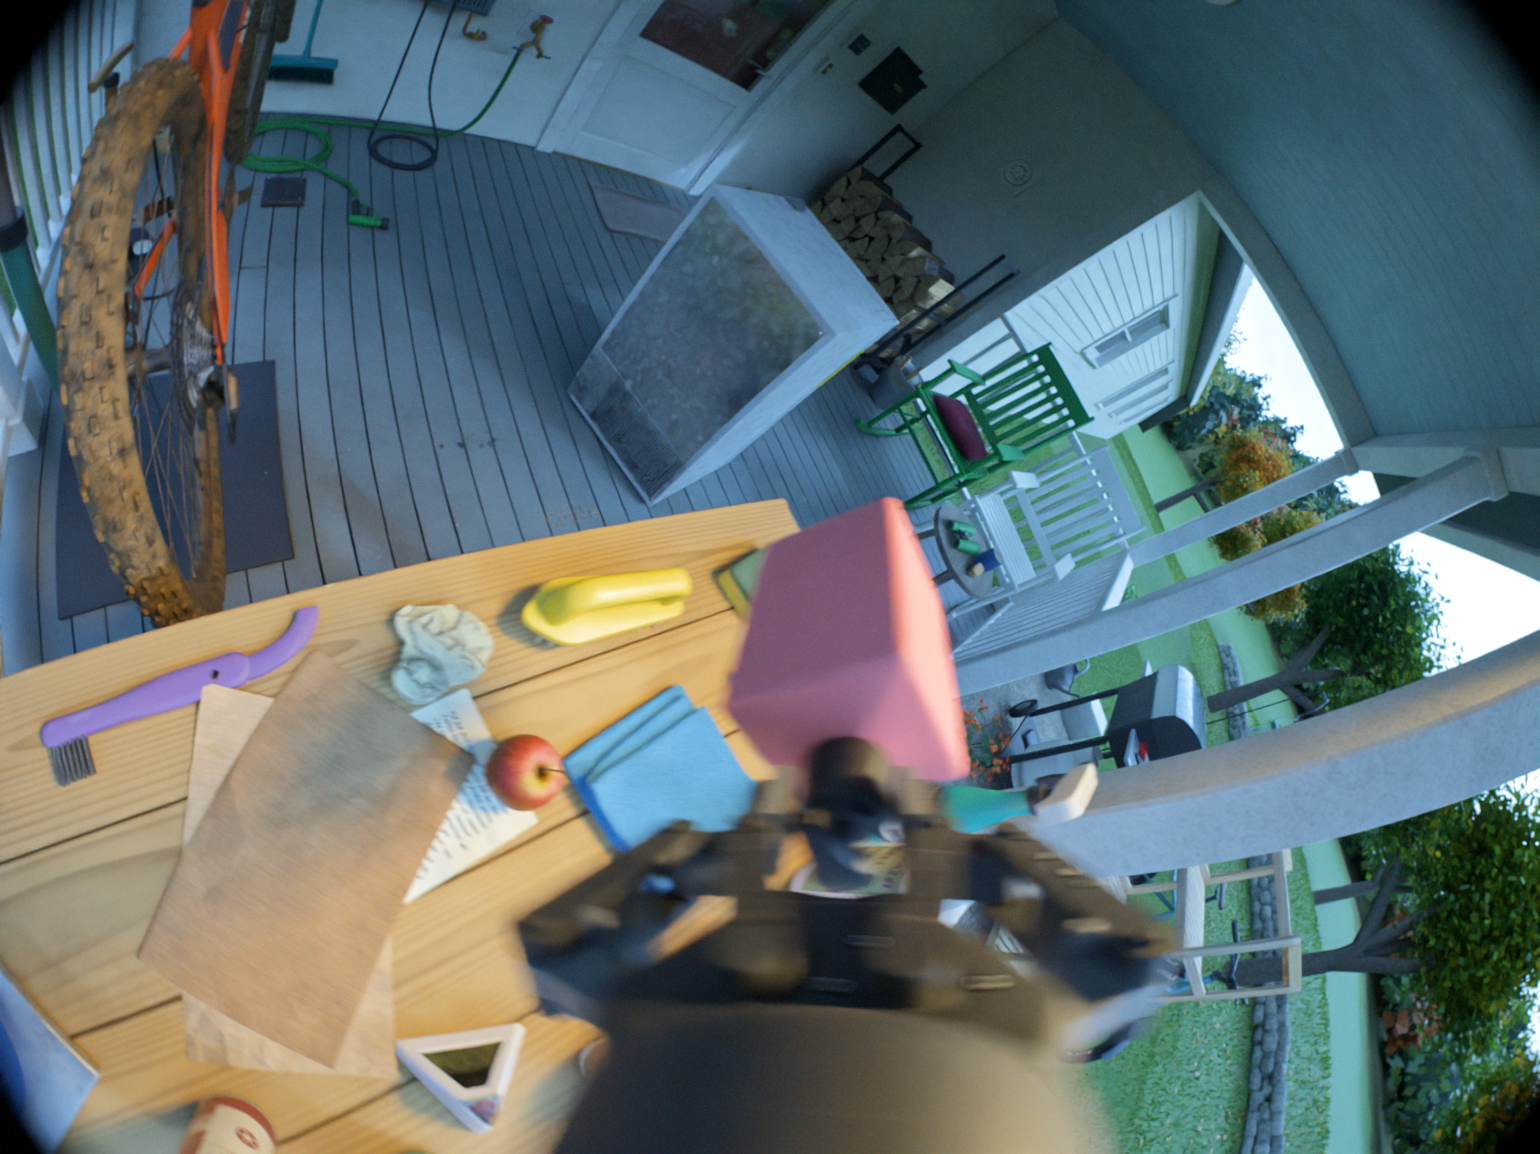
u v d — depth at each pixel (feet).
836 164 9.198
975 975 0.243
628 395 4.777
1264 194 4.448
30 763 0.436
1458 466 2.142
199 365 1.299
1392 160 1.717
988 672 5.767
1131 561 8.195
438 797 1.133
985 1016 0.212
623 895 0.344
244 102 1.605
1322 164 2.744
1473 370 2.066
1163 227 6.962
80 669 0.592
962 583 6.188
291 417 3.226
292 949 0.755
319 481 3.301
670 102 6.457
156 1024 0.448
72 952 0.368
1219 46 2.825
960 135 8.126
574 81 5.351
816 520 7.325
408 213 4.467
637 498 5.421
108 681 0.643
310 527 3.174
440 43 3.566
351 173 4.023
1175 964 6.187
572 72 5.226
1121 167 6.499
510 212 5.521
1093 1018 0.214
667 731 1.581
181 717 0.761
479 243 5.049
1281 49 2.003
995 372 8.577
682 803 1.524
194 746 0.762
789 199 4.052
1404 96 1.118
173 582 1.044
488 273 5.019
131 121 0.407
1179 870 5.166
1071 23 5.711
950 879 0.313
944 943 0.243
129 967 0.463
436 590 1.318
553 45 4.660
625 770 1.445
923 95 7.691
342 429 3.528
